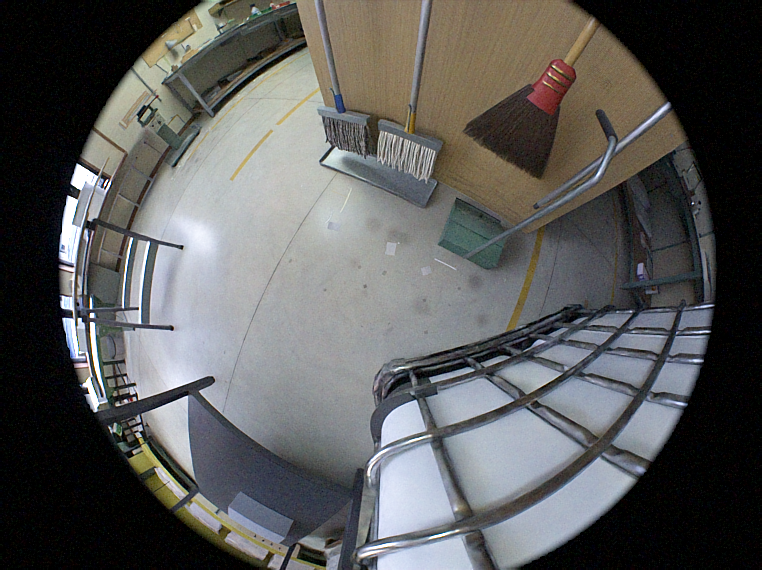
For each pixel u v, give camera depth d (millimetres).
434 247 873
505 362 485
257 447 520
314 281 846
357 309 830
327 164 935
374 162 937
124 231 392
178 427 633
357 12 204
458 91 405
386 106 587
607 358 263
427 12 150
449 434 264
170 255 860
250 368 775
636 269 710
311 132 981
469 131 460
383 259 863
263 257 861
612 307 501
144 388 650
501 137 415
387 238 877
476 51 247
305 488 464
